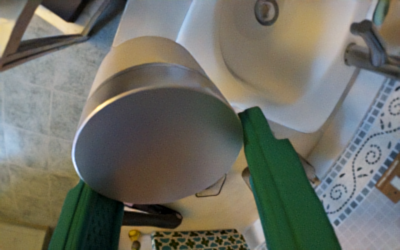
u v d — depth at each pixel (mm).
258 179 56
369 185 320
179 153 73
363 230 301
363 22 197
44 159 1118
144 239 447
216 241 465
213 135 71
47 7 559
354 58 294
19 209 1245
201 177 89
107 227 78
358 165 355
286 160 56
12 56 269
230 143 77
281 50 394
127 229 407
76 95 999
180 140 68
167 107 57
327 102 363
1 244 1017
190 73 65
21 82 846
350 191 356
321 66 329
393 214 257
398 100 294
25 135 995
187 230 476
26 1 209
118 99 51
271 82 375
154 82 53
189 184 90
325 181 422
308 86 338
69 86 961
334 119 424
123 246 443
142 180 78
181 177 84
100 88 60
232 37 367
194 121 64
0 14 201
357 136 373
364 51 272
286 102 331
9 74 798
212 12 217
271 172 55
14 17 213
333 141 414
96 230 71
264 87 355
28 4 218
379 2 250
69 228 61
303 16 357
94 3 689
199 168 83
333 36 310
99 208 78
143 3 204
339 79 342
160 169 76
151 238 420
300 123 367
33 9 244
